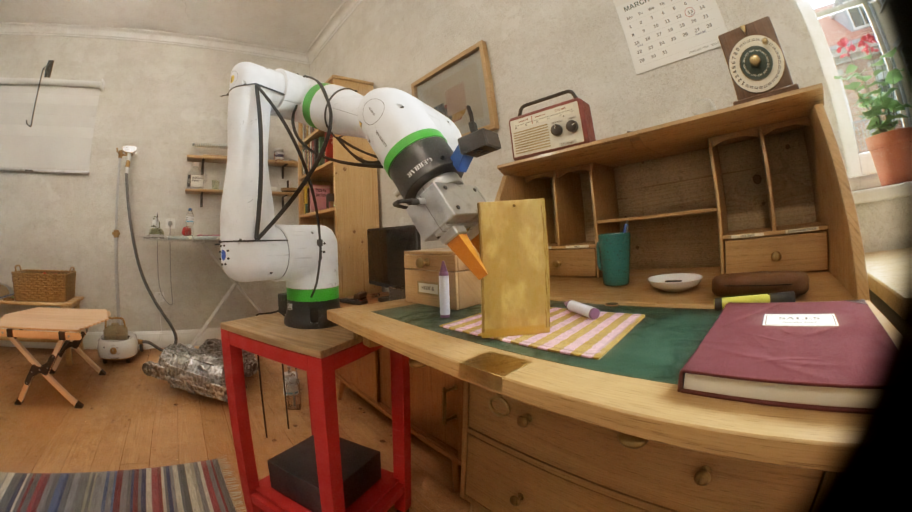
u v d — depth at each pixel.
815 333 0.138
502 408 0.682
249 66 0.758
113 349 1.837
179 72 2.713
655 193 0.757
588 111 0.794
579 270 0.800
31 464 0.688
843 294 0.195
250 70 0.754
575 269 0.810
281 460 0.771
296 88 0.832
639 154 0.704
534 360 0.313
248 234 0.689
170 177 2.590
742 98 0.445
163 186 2.553
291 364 0.655
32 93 2.012
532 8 1.141
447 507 0.797
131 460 0.916
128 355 1.917
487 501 0.664
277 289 2.914
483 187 1.377
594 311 0.409
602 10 0.895
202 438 1.174
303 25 2.789
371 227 2.014
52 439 0.880
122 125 2.425
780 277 0.274
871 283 0.184
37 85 2.039
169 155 2.606
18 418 0.925
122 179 2.386
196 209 2.668
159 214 2.509
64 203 2.118
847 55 0.342
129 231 2.368
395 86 1.977
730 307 0.271
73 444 0.900
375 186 2.065
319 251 0.805
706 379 0.165
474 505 0.698
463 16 1.477
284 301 0.880
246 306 2.757
